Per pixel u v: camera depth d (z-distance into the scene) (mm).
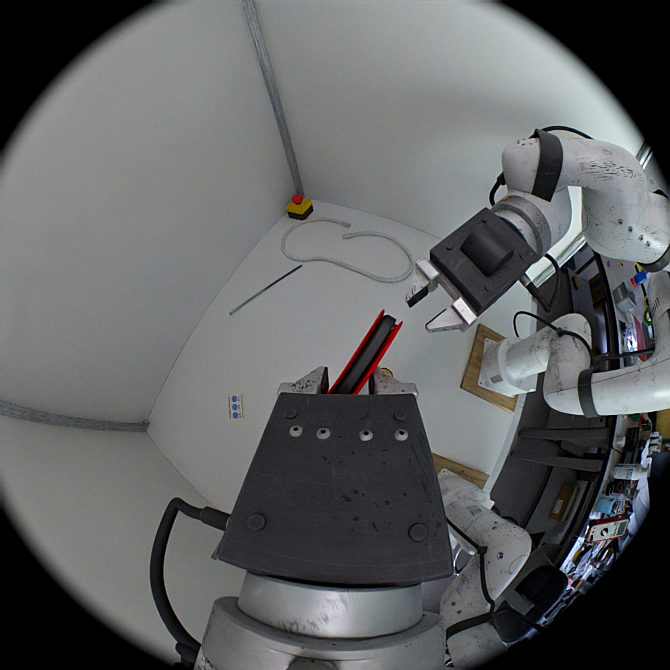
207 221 461
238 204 521
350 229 650
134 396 435
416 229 623
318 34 153
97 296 270
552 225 109
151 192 286
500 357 363
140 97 123
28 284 108
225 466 433
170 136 240
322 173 598
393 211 610
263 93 328
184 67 133
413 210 564
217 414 486
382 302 542
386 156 441
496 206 149
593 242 86
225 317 587
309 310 559
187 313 540
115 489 211
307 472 66
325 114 384
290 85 315
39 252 114
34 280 119
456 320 161
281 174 595
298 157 568
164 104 174
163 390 528
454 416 416
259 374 513
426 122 298
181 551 192
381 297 547
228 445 454
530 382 329
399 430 79
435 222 555
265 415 474
